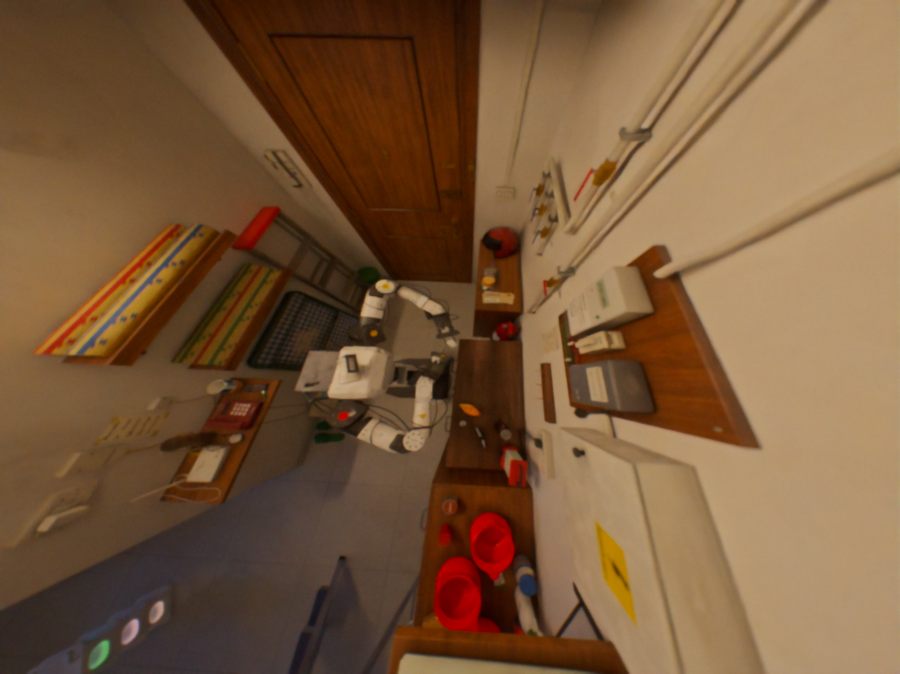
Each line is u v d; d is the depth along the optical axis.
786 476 0.209
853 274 0.180
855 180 0.172
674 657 0.217
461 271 2.286
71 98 0.650
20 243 0.594
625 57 0.514
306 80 0.860
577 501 0.412
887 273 0.165
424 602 0.788
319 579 1.409
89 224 0.697
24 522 0.628
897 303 0.160
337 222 1.638
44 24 0.603
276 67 0.827
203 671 1.238
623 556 0.289
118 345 0.658
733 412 0.242
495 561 0.786
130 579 1.406
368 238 1.809
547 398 0.778
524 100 0.883
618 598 0.292
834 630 0.176
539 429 0.832
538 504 0.858
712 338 0.282
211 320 0.982
